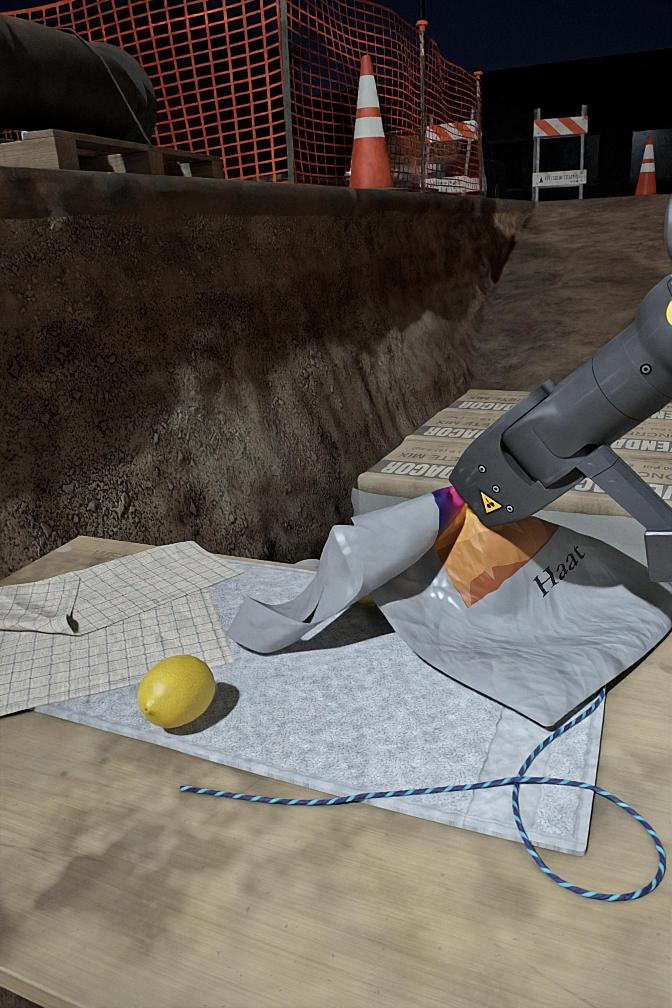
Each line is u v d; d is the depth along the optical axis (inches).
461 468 25.43
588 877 16.88
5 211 57.82
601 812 18.73
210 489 77.94
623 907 16.07
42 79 77.11
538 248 248.12
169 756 21.82
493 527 26.73
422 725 22.25
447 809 18.97
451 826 18.63
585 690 22.57
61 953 15.81
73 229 64.67
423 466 71.98
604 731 21.69
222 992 14.79
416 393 139.72
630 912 15.93
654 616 26.34
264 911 16.57
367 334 131.76
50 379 61.75
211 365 83.70
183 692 21.75
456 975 14.84
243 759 21.27
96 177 67.17
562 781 19.43
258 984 14.91
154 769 21.32
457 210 189.11
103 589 32.09
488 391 101.62
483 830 18.30
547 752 20.76
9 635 29.12
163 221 77.82
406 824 18.79
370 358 128.24
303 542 89.34
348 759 21.01
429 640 25.48
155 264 76.98
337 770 20.61
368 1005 14.36
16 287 58.96
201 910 16.69
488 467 24.59
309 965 15.25
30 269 60.41
